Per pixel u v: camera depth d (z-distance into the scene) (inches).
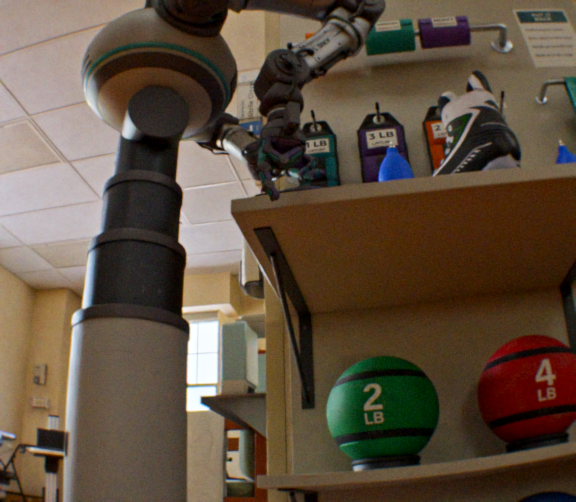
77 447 23.20
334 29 31.03
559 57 53.94
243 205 32.24
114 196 29.52
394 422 33.03
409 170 33.97
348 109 55.80
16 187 178.93
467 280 41.92
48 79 134.20
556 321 42.74
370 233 34.66
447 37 53.07
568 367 32.13
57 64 129.68
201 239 216.53
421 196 30.83
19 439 226.95
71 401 24.64
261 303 252.80
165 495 22.97
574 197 30.96
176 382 25.81
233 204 32.40
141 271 27.10
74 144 159.90
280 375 46.29
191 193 186.82
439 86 55.00
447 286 42.86
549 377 31.69
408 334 45.03
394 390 33.75
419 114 53.96
